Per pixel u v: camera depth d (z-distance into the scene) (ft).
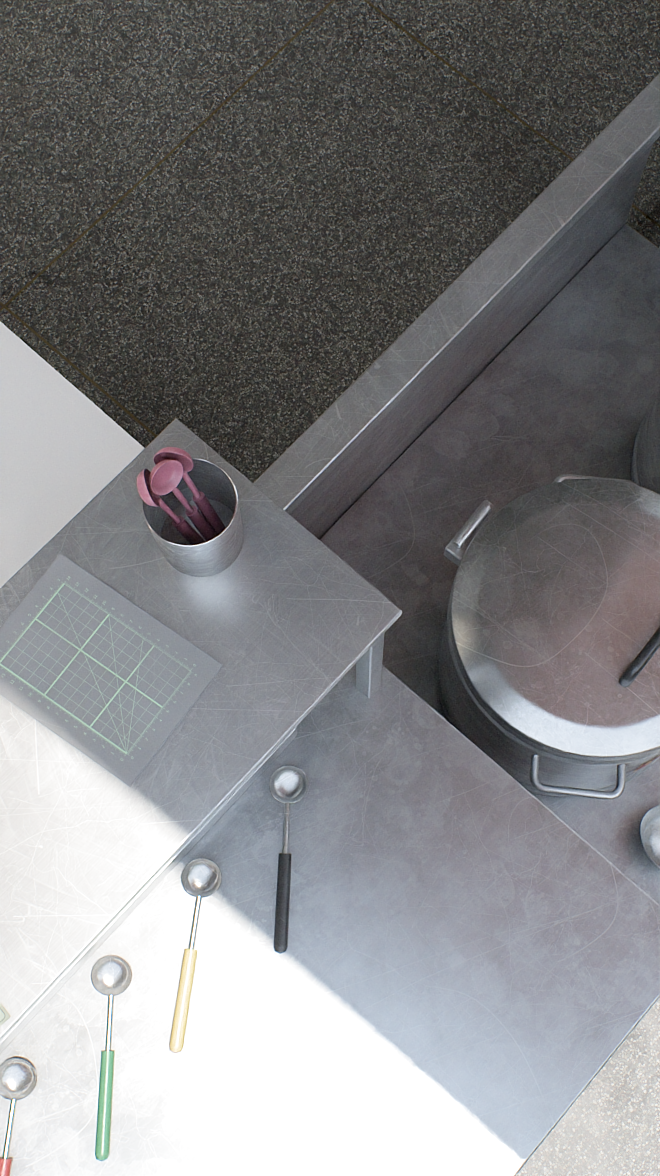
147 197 9.041
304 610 4.326
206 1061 4.979
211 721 4.232
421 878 5.148
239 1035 5.002
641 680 5.425
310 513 6.376
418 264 8.919
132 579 4.351
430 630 6.685
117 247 8.945
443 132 9.172
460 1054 4.987
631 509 5.616
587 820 6.446
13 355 6.162
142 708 4.235
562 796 6.425
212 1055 4.985
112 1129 4.921
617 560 5.552
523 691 5.416
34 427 6.072
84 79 9.268
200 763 4.198
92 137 9.154
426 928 5.101
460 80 9.275
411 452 6.929
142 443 8.589
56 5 9.414
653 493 5.671
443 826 5.199
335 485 6.380
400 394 5.684
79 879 4.107
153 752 4.199
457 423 6.971
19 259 8.920
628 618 5.485
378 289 8.872
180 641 4.291
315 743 5.281
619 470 6.905
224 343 8.770
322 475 5.609
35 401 6.104
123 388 8.687
